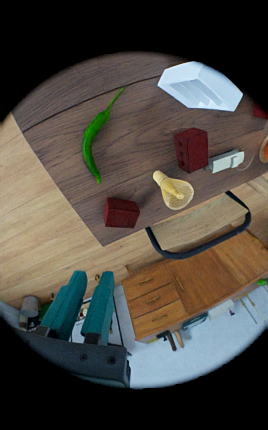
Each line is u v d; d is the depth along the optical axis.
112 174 0.320
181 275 1.482
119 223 0.344
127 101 0.244
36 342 0.080
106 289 0.137
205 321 1.467
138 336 1.193
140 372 1.281
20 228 1.098
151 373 1.251
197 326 1.457
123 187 0.346
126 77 0.219
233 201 0.531
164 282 1.477
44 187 0.976
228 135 0.338
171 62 0.216
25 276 1.431
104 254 1.569
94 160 0.291
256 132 0.353
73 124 0.242
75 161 0.281
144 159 0.320
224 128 0.324
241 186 1.557
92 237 1.377
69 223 1.212
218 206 0.544
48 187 0.986
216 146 0.349
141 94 0.242
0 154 0.760
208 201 1.542
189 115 0.287
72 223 1.221
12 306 1.699
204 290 1.313
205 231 0.491
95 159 0.290
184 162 0.314
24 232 1.130
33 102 0.199
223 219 0.499
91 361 0.074
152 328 1.211
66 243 1.329
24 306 1.510
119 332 1.563
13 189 0.912
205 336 1.366
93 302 0.124
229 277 1.319
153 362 1.327
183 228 0.520
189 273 1.471
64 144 0.257
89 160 0.273
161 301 1.355
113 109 0.246
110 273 0.157
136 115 0.262
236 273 1.341
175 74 0.189
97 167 0.301
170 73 0.203
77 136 0.256
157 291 1.433
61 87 0.201
